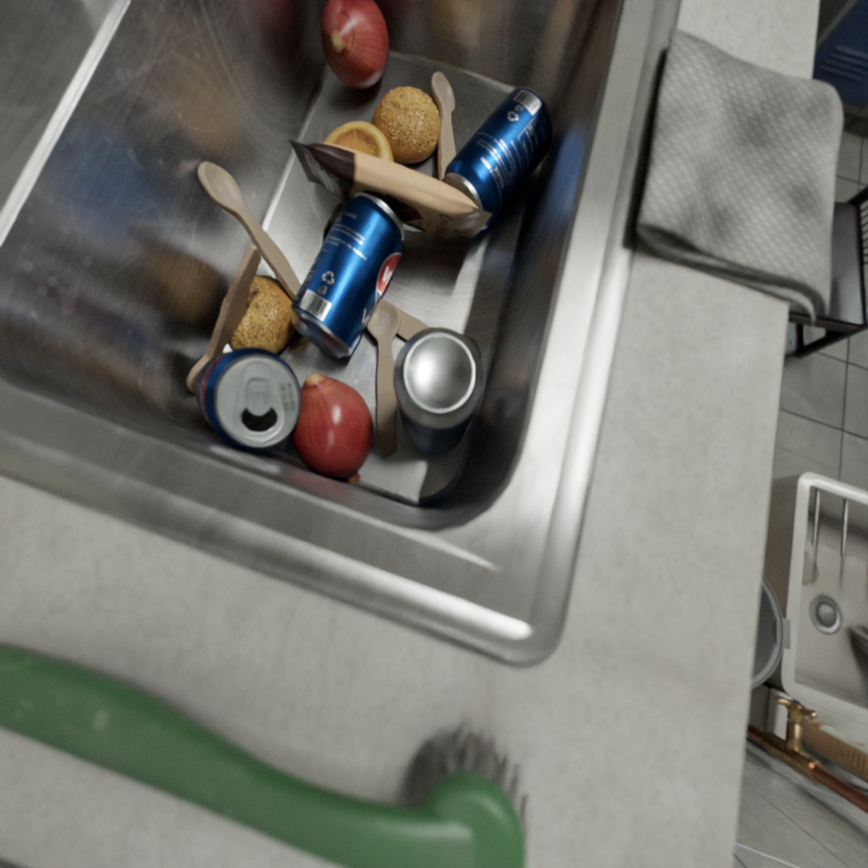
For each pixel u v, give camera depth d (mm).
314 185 406
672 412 194
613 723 167
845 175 1286
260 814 127
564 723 167
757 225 208
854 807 660
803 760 644
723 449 191
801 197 211
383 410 357
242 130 340
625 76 228
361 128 373
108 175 243
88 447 180
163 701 164
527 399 197
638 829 160
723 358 200
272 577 173
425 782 161
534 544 178
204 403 246
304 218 399
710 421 193
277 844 156
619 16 238
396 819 127
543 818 160
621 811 161
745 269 204
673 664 172
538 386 192
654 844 160
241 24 312
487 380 369
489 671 170
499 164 347
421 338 249
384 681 168
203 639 169
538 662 168
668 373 197
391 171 314
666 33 232
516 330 288
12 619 168
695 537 183
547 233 270
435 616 169
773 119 220
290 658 168
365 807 128
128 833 155
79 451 179
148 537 176
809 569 1020
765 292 207
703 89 215
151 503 174
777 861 404
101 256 251
